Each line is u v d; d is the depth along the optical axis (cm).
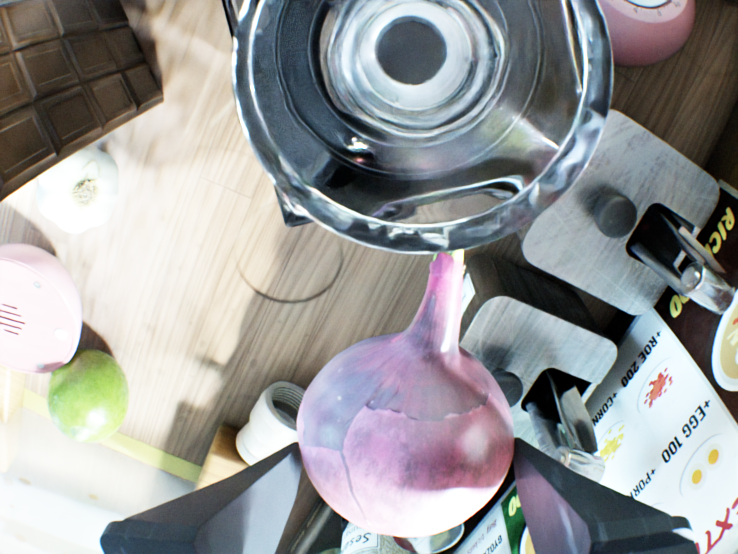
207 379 38.8
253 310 36.5
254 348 37.7
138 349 37.9
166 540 13.5
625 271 28.3
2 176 15.7
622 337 33.7
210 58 30.1
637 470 27.6
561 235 27.5
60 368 34.1
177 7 28.8
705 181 26.1
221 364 38.3
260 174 32.9
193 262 35.2
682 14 24.3
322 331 37.1
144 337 37.5
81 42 22.9
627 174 26.1
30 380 39.3
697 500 22.5
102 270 35.5
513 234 34.3
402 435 17.8
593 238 27.5
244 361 38.1
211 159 32.5
